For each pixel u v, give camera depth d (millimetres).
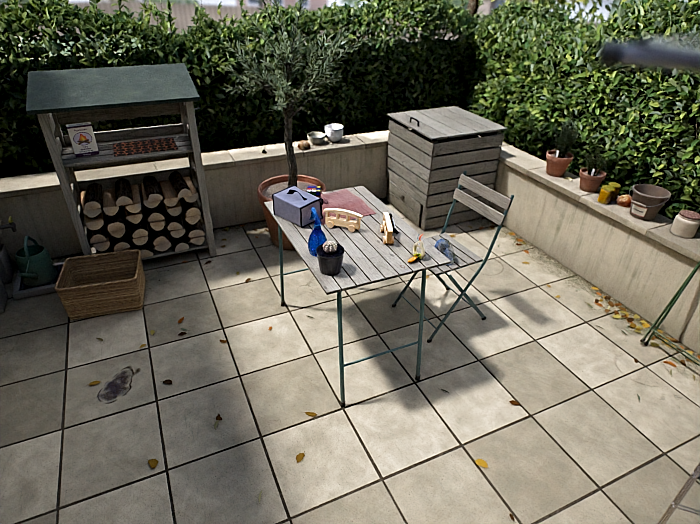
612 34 3202
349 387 2414
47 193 3144
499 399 2370
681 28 2819
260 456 2069
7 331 2711
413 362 2574
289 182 3386
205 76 3616
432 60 4286
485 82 4444
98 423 2195
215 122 3837
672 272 2713
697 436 2211
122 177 3252
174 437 2141
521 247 3643
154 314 2867
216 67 3583
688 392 2435
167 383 2400
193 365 2519
